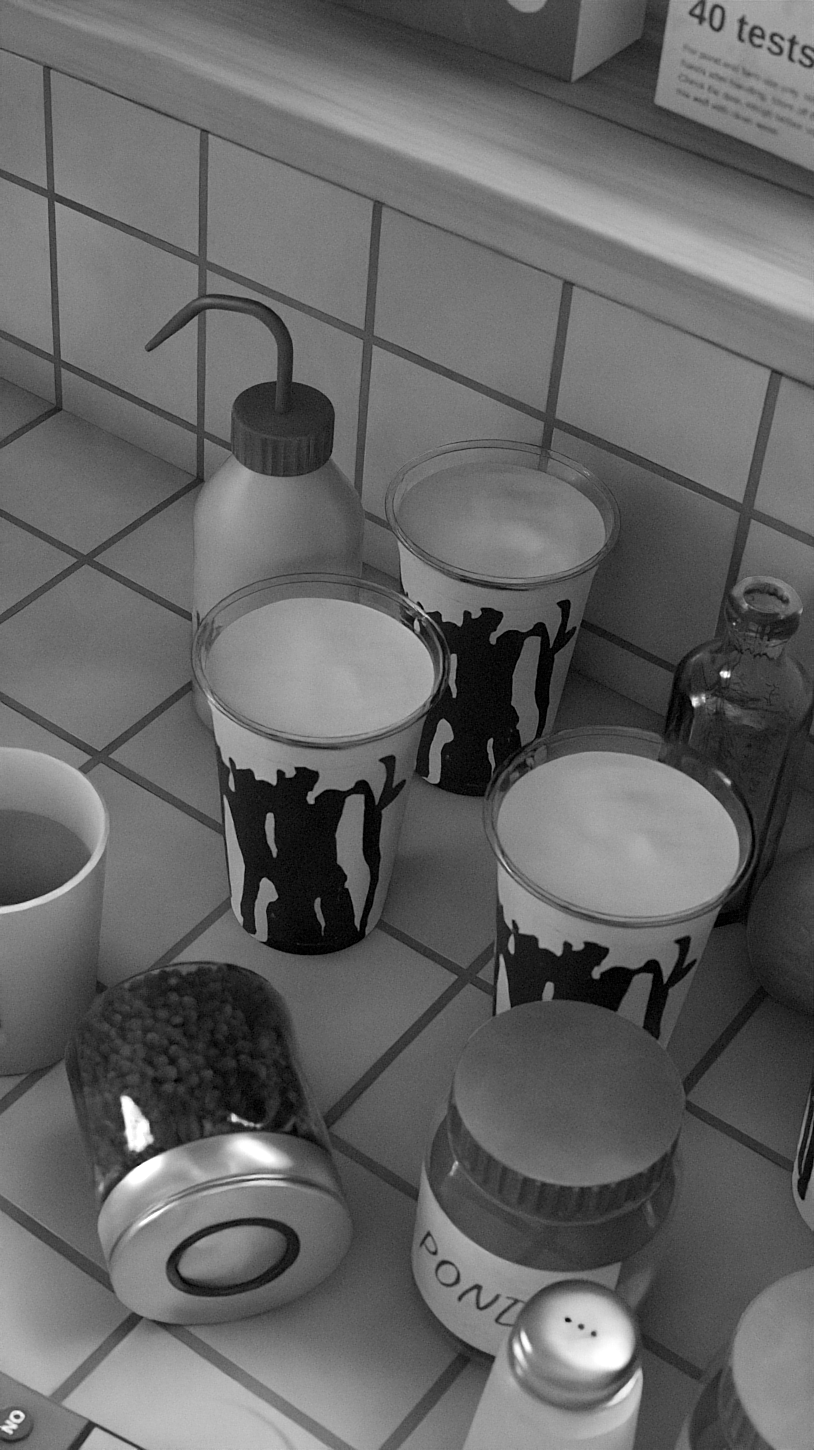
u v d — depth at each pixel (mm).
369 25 717
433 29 711
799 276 608
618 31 704
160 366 1073
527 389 930
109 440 1122
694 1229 776
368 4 720
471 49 707
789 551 888
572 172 646
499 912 762
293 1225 703
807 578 890
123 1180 696
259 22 713
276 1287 727
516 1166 656
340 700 792
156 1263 698
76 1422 677
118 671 987
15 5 719
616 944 721
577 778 767
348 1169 788
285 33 708
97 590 1029
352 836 813
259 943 868
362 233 941
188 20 712
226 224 990
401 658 811
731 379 860
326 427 862
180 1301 718
